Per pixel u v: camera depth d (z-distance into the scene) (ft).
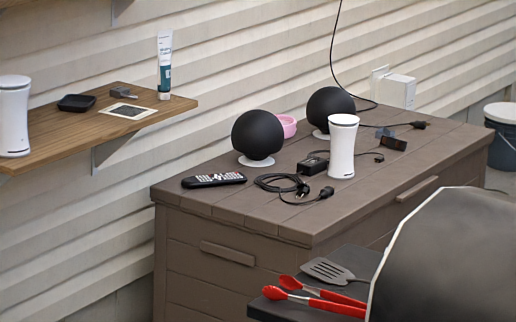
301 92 14.830
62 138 10.400
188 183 12.150
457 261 7.083
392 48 16.510
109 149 11.808
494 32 19.139
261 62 14.026
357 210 11.913
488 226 7.265
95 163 11.952
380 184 12.528
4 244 11.215
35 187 11.396
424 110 17.757
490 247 7.060
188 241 12.202
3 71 10.732
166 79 11.406
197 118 13.263
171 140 12.916
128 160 12.399
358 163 13.059
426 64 17.428
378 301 7.187
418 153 13.423
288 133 13.604
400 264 7.194
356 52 15.794
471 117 19.340
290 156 13.165
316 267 8.383
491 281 6.949
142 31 12.159
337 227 11.656
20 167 9.757
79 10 11.340
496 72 19.609
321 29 14.882
